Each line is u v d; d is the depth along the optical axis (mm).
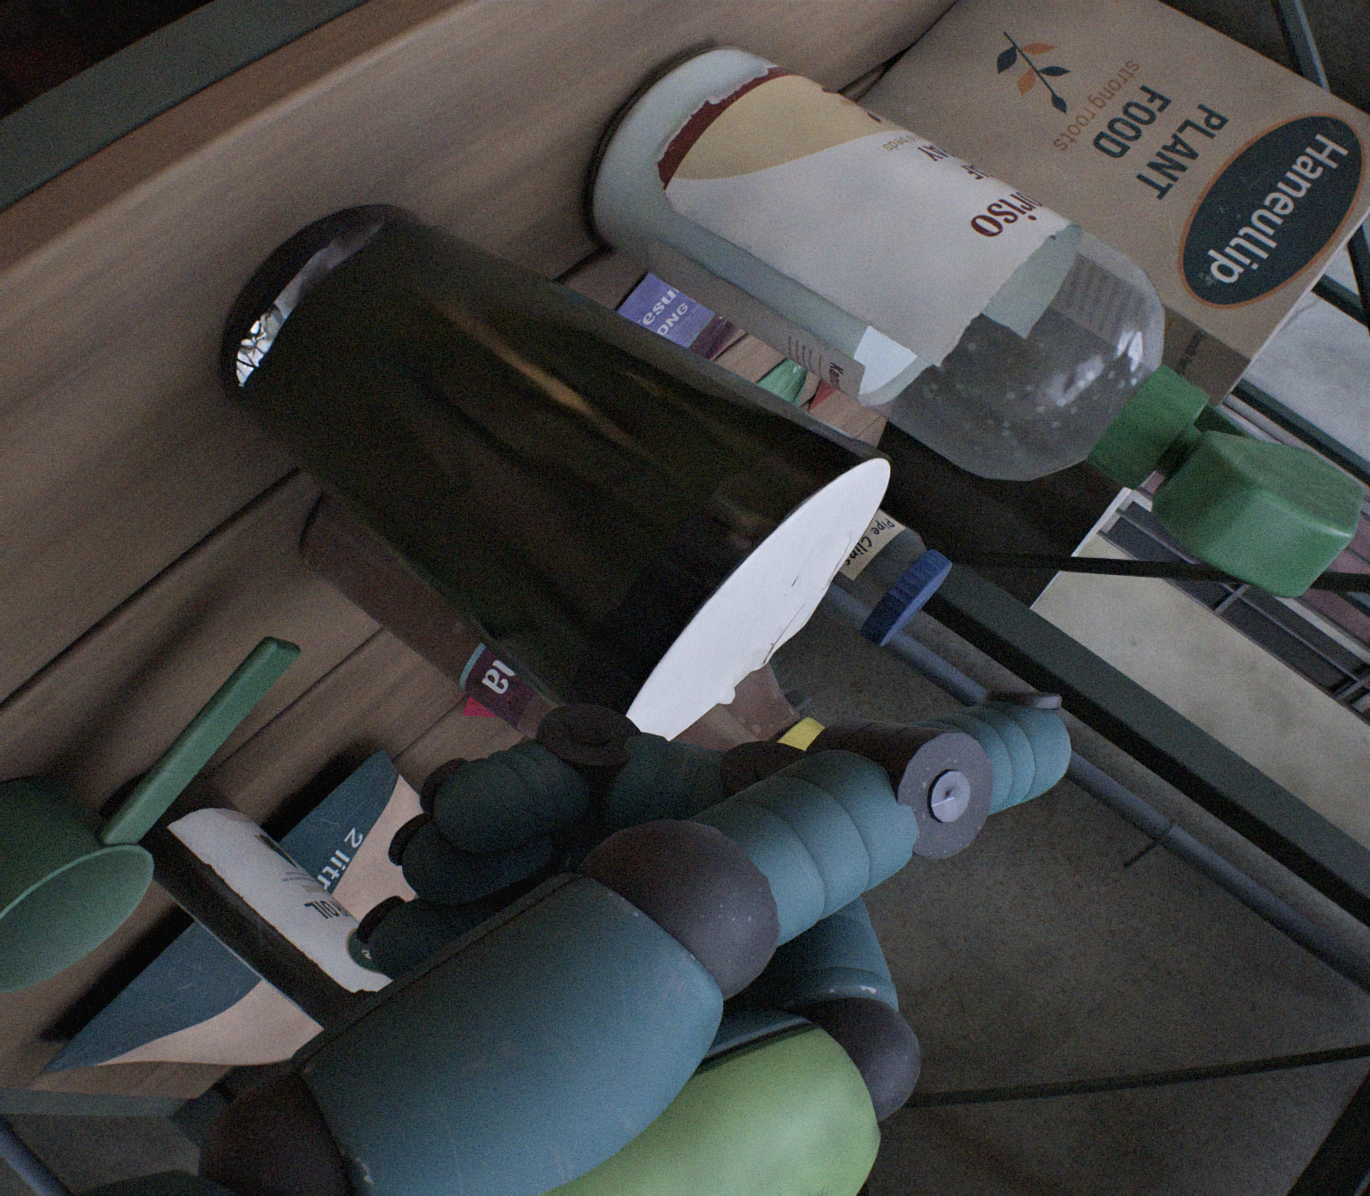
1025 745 149
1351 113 377
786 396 586
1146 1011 851
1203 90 389
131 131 218
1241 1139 803
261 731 410
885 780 135
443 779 156
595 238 349
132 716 332
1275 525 261
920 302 281
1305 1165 792
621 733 166
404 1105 97
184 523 291
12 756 296
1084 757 950
